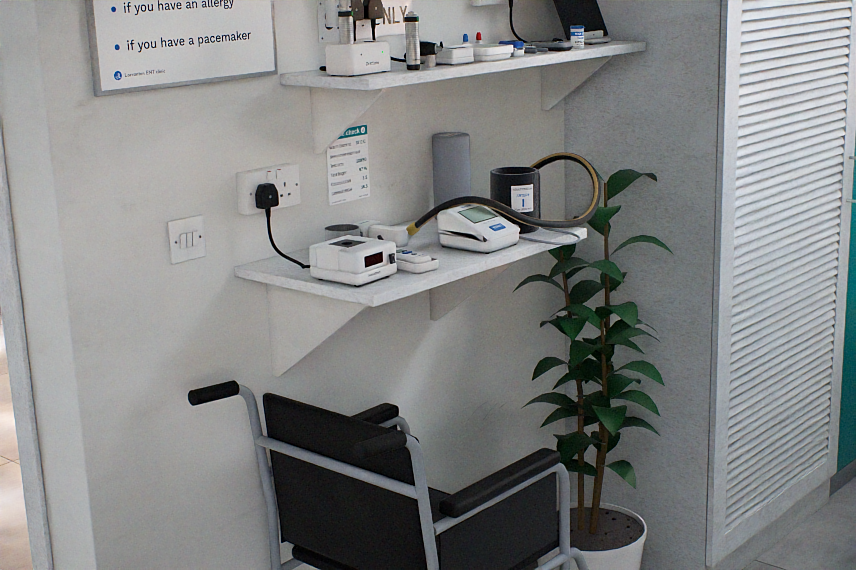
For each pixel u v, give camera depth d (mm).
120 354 2416
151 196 2416
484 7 3083
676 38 3129
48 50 2204
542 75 3294
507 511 2500
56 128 2239
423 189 3012
